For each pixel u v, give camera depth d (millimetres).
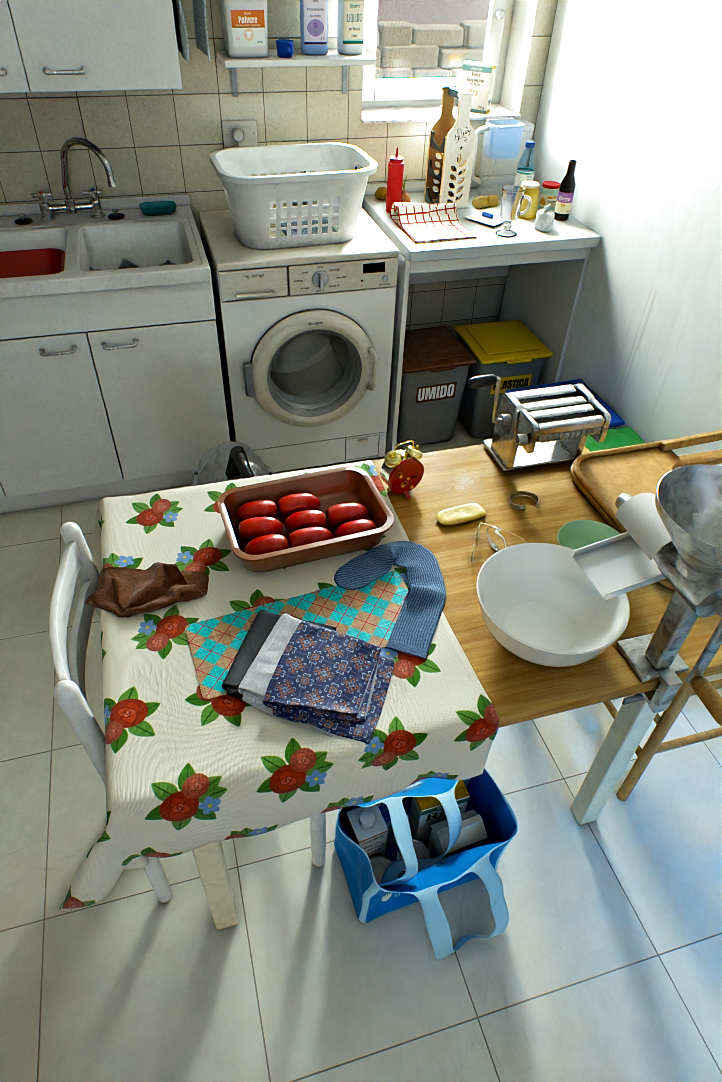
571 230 2414
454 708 1088
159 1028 1396
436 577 1300
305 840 1682
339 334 2368
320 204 2165
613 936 1544
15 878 1599
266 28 2096
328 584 1283
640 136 2124
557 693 1120
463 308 3101
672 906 1594
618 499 1172
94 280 2020
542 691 1123
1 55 1823
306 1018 1415
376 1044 1386
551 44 2480
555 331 2732
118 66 1906
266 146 2287
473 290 3056
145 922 1539
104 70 1903
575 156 2454
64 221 2340
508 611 1230
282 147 2298
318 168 2364
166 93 2269
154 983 1453
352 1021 1413
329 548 1306
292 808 1061
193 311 2183
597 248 2420
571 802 1773
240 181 2032
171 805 971
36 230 2289
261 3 2046
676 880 1637
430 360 2664
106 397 2292
